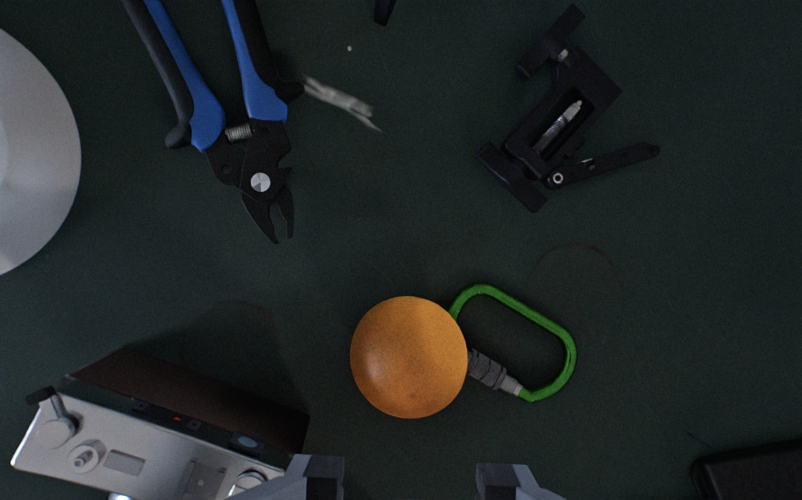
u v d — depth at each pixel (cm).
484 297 38.6
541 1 37.9
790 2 39.3
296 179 37.1
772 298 40.3
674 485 40.4
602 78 37.0
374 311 33.2
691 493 40.5
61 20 35.5
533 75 38.1
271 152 35.0
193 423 29.9
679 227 39.5
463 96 37.8
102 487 28.5
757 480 38.9
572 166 36.8
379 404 31.9
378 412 38.4
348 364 38.0
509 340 38.9
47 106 35.1
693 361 40.1
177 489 28.5
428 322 31.8
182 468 28.8
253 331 37.4
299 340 37.7
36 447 28.1
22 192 34.5
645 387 39.9
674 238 39.5
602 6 38.2
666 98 38.9
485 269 38.5
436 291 38.3
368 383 31.5
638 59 38.6
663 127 39.0
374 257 37.8
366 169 37.5
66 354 36.5
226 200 36.8
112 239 36.3
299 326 37.6
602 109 37.0
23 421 36.5
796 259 40.3
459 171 38.0
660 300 39.6
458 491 39.1
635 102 38.8
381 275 37.9
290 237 35.7
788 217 40.1
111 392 30.0
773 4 39.2
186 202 36.6
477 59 37.7
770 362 40.5
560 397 39.4
